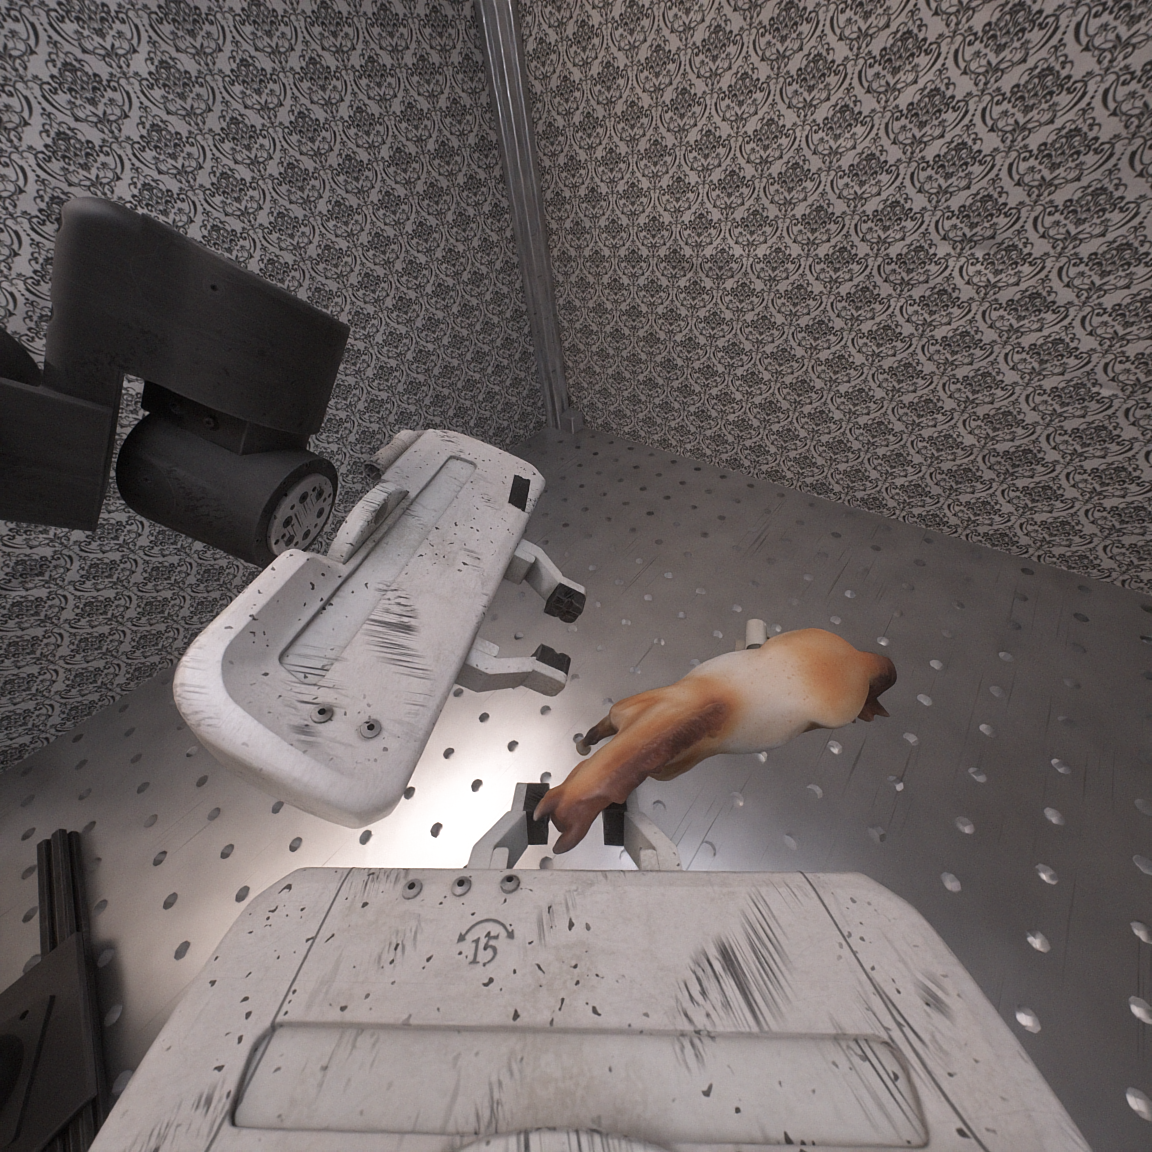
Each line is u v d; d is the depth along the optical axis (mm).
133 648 523
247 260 449
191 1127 78
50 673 475
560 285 707
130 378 423
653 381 700
